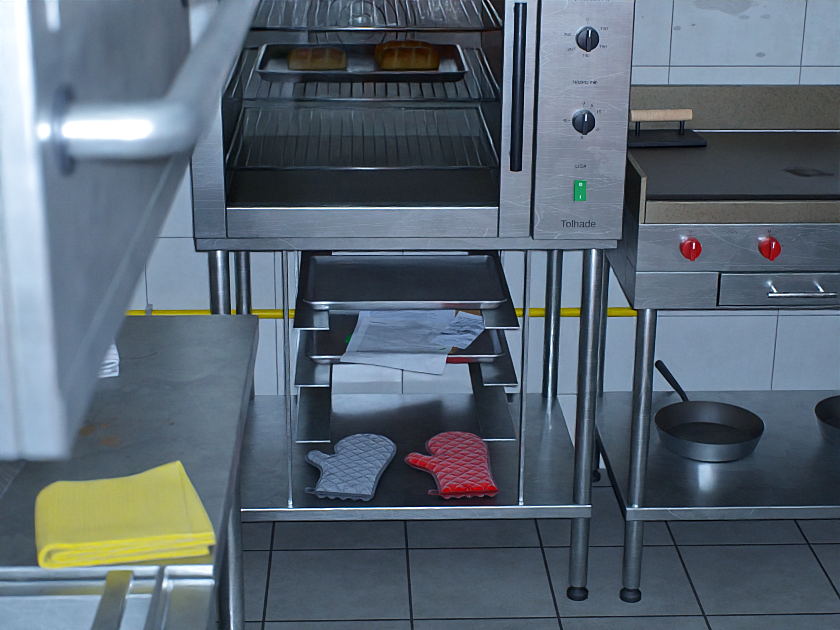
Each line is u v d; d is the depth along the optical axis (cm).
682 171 314.1
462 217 285.2
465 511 312.8
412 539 345.5
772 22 345.7
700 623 312.7
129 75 95.9
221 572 226.4
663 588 325.9
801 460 334.7
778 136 344.7
